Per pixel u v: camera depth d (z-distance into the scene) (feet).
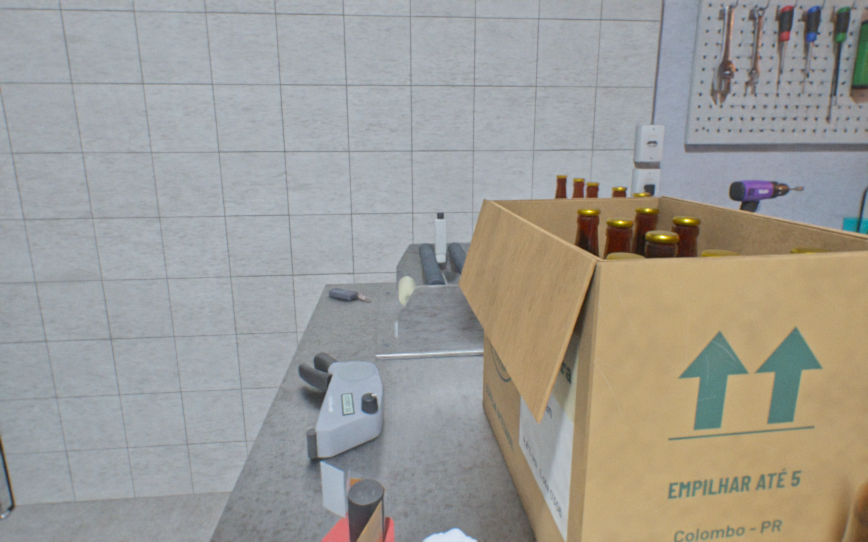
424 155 4.986
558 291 1.145
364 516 1.418
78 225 4.823
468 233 5.200
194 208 4.890
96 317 5.030
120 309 5.035
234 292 5.105
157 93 4.636
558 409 1.281
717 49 4.925
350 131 4.870
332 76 4.746
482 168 5.068
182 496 5.515
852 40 5.031
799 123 5.168
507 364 1.342
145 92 4.625
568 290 1.097
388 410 2.227
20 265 4.853
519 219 1.541
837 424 1.194
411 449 1.948
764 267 1.076
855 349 1.154
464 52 4.811
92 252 4.890
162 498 5.486
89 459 5.348
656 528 1.191
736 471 1.185
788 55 5.004
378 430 2.019
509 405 1.774
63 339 5.046
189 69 4.618
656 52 4.980
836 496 1.243
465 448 1.953
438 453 1.922
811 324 1.123
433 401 2.301
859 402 1.189
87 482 5.403
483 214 1.991
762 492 1.209
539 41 4.853
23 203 4.734
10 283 4.881
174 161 4.779
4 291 4.892
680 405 1.124
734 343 1.108
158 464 5.435
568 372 1.205
